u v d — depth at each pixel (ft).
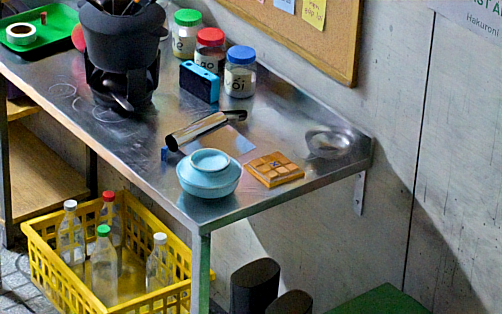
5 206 13.957
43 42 12.169
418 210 10.703
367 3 10.470
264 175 10.593
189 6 12.363
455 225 10.416
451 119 10.114
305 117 11.343
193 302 10.623
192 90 11.552
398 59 10.379
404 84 10.407
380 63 10.553
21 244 14.302
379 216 11.102
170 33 12.398
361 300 10.637
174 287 12.805
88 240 14.002
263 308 12.120
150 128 11.130
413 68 10.277
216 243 13.167
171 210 10.343
